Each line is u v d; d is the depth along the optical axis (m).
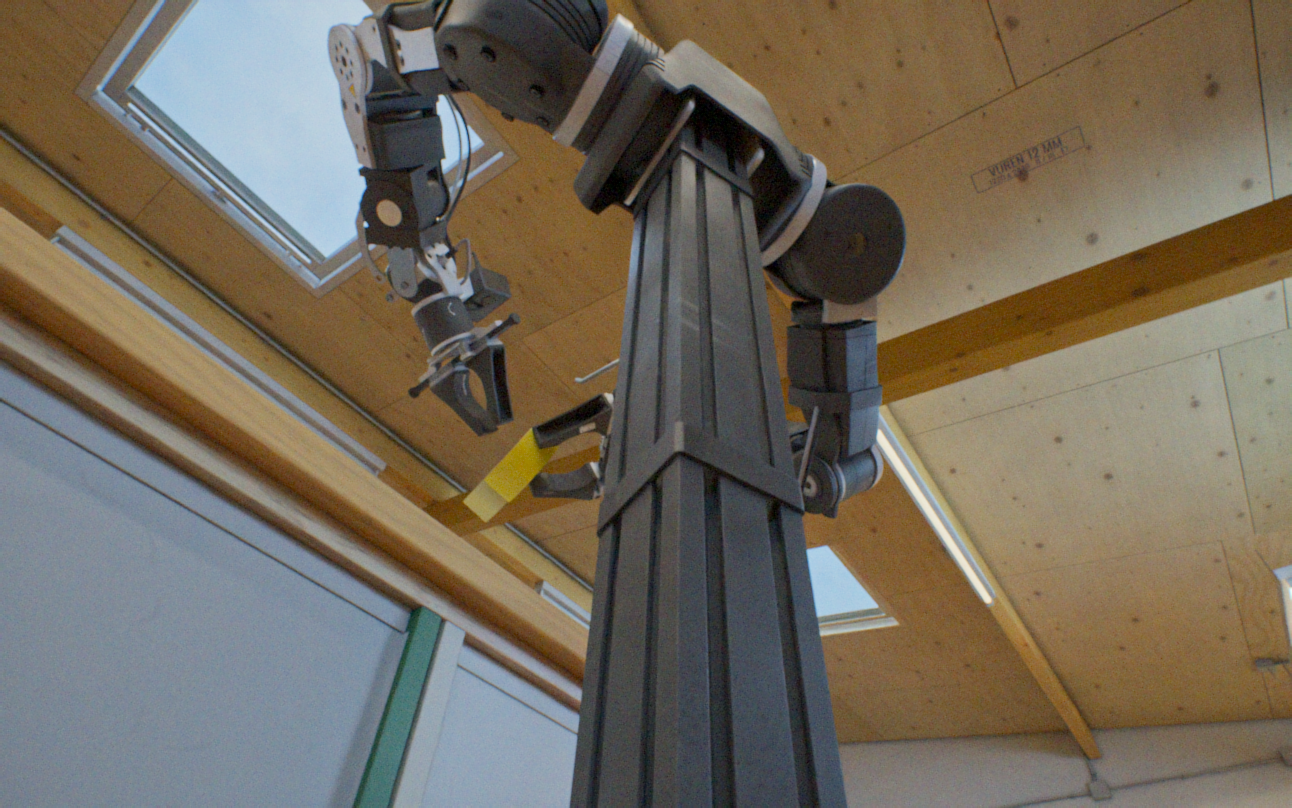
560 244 2.511
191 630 0.354
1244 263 1.749
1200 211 2.055
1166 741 4.482
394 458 3.466
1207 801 4.189
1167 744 4.469
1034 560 3.445
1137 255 1.958
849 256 0.587
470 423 0.770
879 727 5.328
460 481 3.755
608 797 0.199
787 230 0.567
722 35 1.913
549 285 2.658
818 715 0.217
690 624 0.210
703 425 0.297
